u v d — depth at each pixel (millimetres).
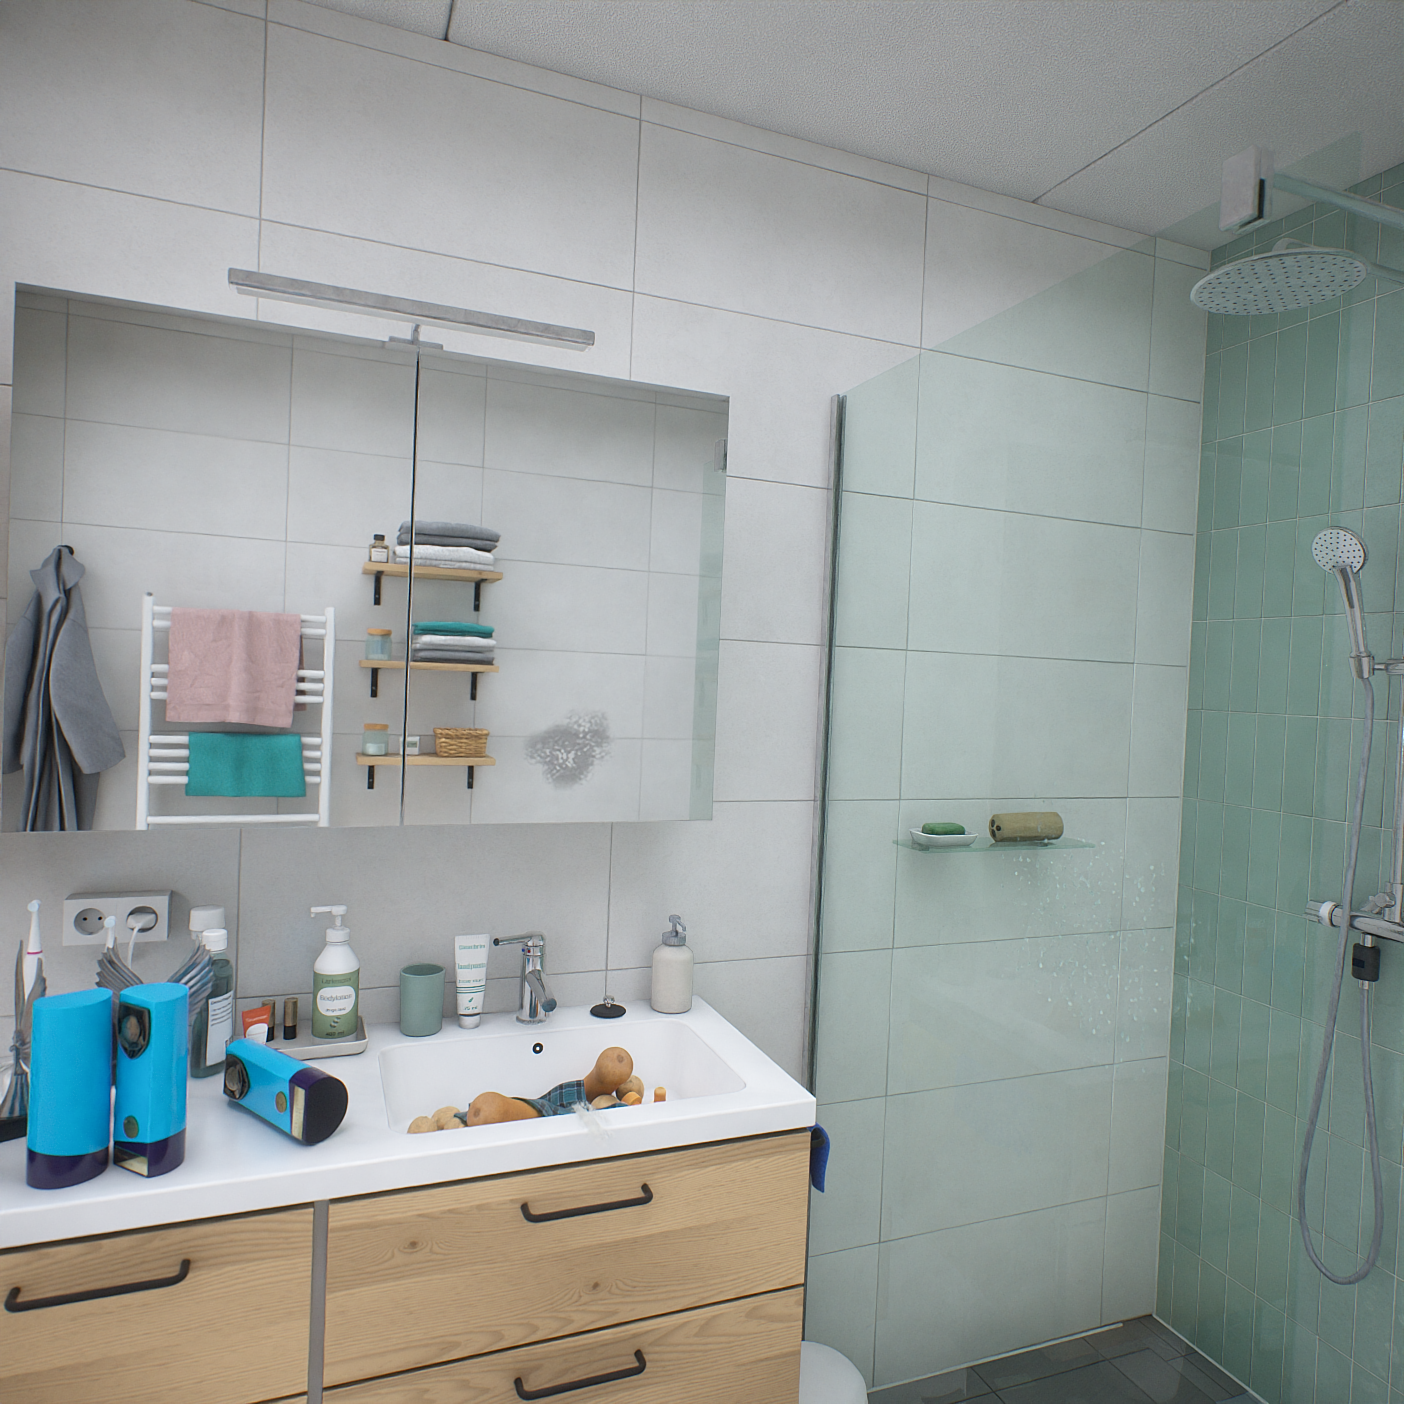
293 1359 1117
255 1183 1094
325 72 1501
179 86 1429
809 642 1849
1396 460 1795
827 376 1843
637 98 1688
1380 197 1839
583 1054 1593
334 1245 1129
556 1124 1250
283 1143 1171
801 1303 1365
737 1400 1332
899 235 1891
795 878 1855
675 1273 1291
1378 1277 1780
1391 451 1804
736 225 1764
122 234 1408
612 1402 1264
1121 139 1765
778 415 1808
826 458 1848
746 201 1769
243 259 1468
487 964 1643
